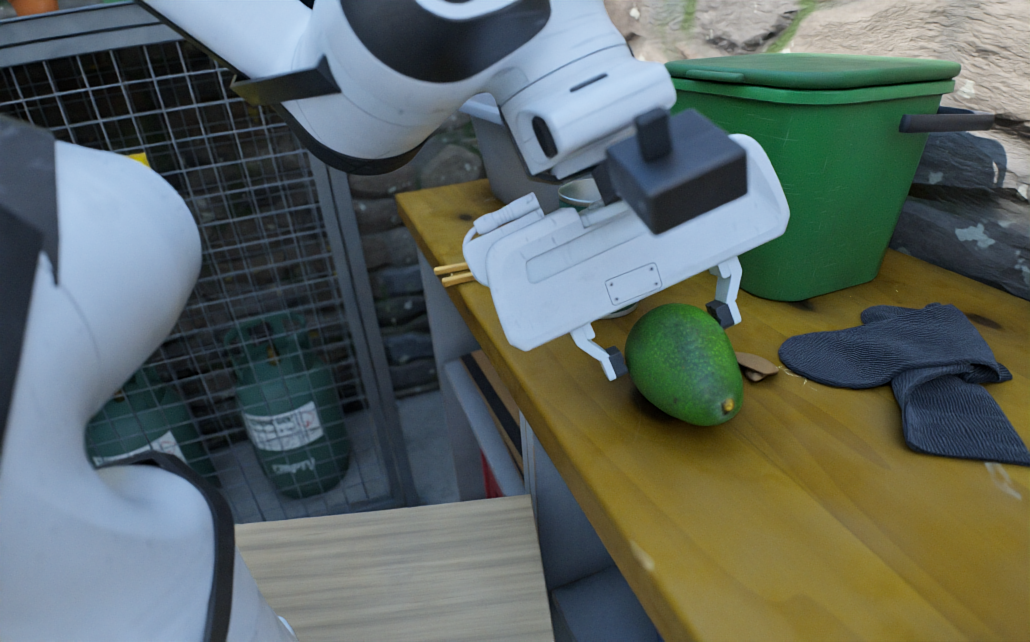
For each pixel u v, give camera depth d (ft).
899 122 1.354
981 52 1.463
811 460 1.026
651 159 0.668
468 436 3.958
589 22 0.947
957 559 0.805
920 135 1.406
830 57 1.592
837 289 1.614
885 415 1.118
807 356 1.312
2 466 0.469
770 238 1.098
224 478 5.080
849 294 1.600
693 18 2.597
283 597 1.462
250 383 4.269
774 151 1.387
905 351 1.209
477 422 3.031
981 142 1.529
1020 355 1.256
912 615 0.737
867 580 0.795
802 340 1.381
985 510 0.879
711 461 1.049
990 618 0.715
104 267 0.641
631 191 0.685
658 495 0.986
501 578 1.473
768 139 1.392
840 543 0.858
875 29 1.755
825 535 0.875
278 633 1.020
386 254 5.196
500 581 1.465
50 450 0.534
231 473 5.136
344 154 1.103
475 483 4.197
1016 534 0.829
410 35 0.756
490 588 1.448
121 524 0.624
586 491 1.060
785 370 1.291
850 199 1.433
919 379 1.113
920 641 0.703
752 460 1.042
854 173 1.388
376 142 1.025
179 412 4.275
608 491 1.005
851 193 1.422
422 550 1.574
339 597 1.453
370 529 1.656
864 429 1.087
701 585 0.819
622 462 1.068
